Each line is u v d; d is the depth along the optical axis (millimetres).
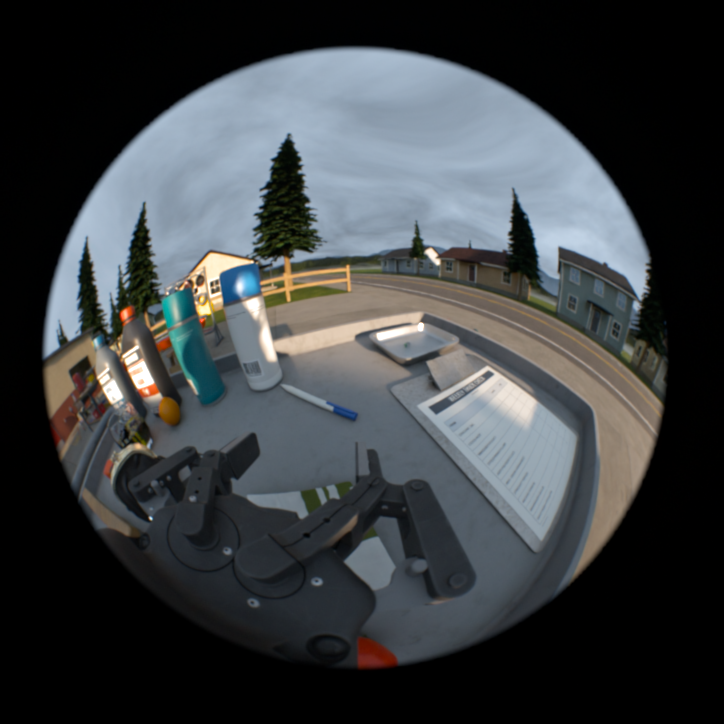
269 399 236
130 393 104
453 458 134
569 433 76
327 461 151
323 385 264
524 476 78
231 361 300
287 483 125
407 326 406
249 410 213
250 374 233
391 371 287
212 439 156
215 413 200
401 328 400
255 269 186
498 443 130
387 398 231
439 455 144
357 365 310
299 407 223
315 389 256
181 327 147
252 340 212
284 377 287
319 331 366
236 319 189
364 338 414
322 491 114
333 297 5753
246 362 222
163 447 109
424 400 216
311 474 137
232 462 69
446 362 254
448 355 261
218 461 56
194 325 169
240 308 185
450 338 355
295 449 163
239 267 162
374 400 230
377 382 264
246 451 87
